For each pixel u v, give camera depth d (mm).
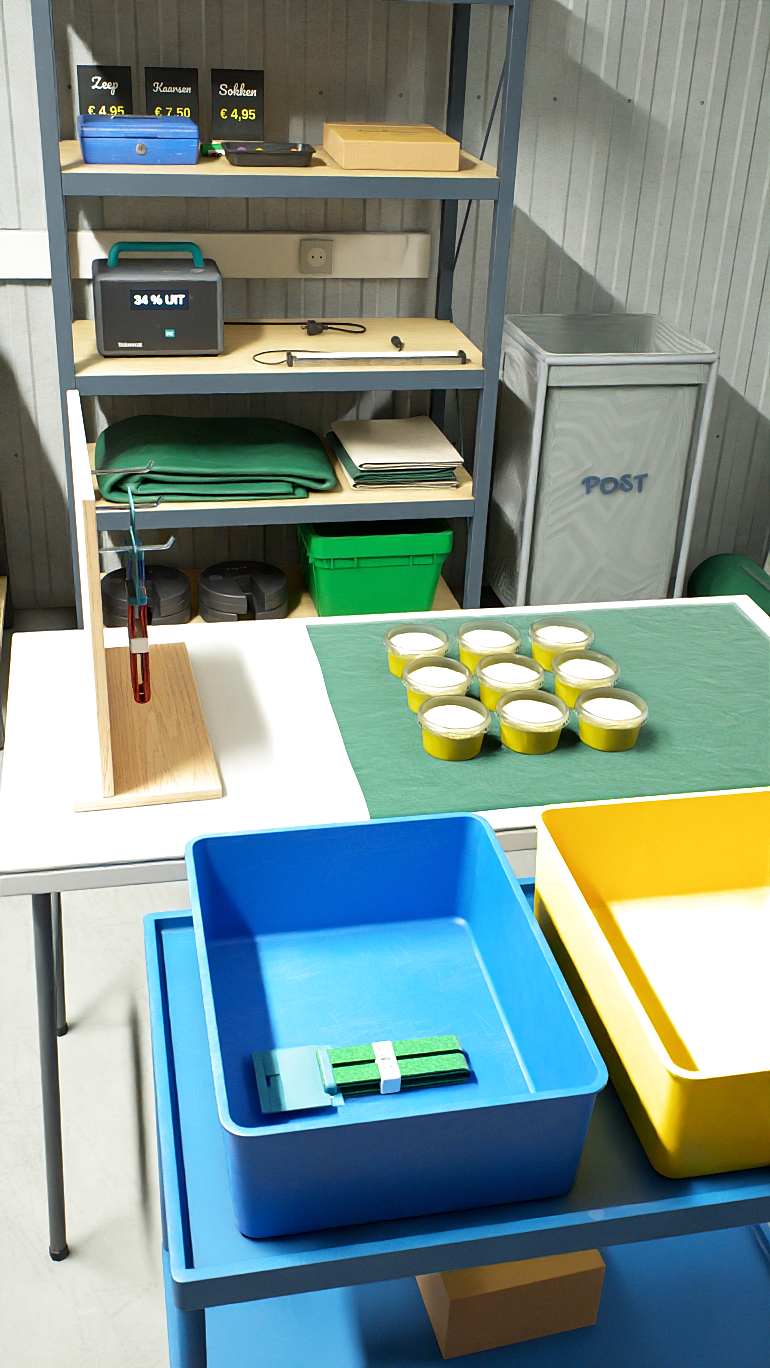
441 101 3358
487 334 3090
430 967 1457
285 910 1479
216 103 3106
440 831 1475
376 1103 1283
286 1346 1641
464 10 3177
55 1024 1732
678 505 3497
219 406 3610
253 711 1854
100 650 1527
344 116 3325
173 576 3460
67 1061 2272
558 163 3484
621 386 3301
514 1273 1617
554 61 3367
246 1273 1097
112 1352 1809
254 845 1434
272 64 3239
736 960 1489
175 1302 1103
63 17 3102
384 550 3324
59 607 3798
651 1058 1199
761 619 2184
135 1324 1847
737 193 3618
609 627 2131
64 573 3754
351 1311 1687
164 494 3173
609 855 1538
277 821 1625
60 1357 1800
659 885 1573
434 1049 1319
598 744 1794
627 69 3412
